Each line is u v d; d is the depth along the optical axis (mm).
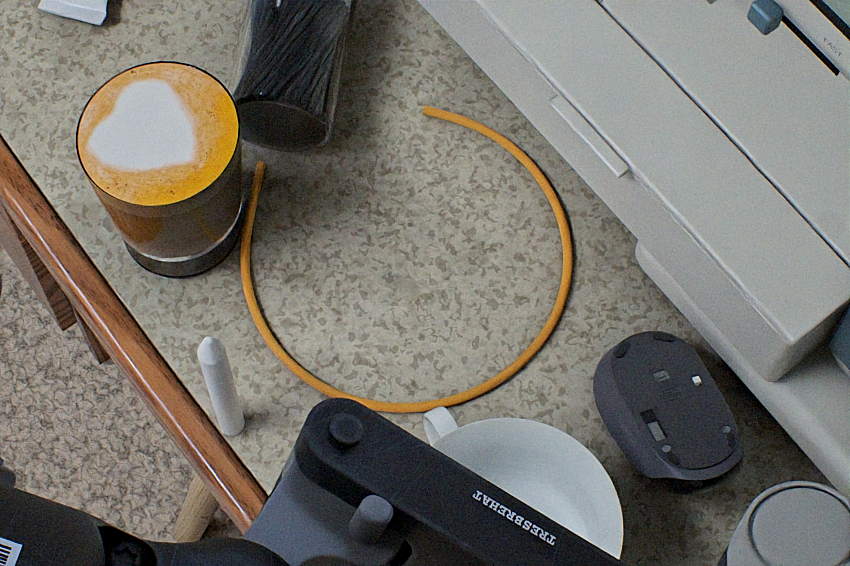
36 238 797
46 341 1589
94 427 1552
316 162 816
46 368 1577
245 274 784
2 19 851
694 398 724
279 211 804
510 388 766
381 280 789
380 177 813
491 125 826
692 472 694
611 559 237
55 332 1593
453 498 235
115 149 706
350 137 822
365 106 830
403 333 777
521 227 802
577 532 729
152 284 786
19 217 803
